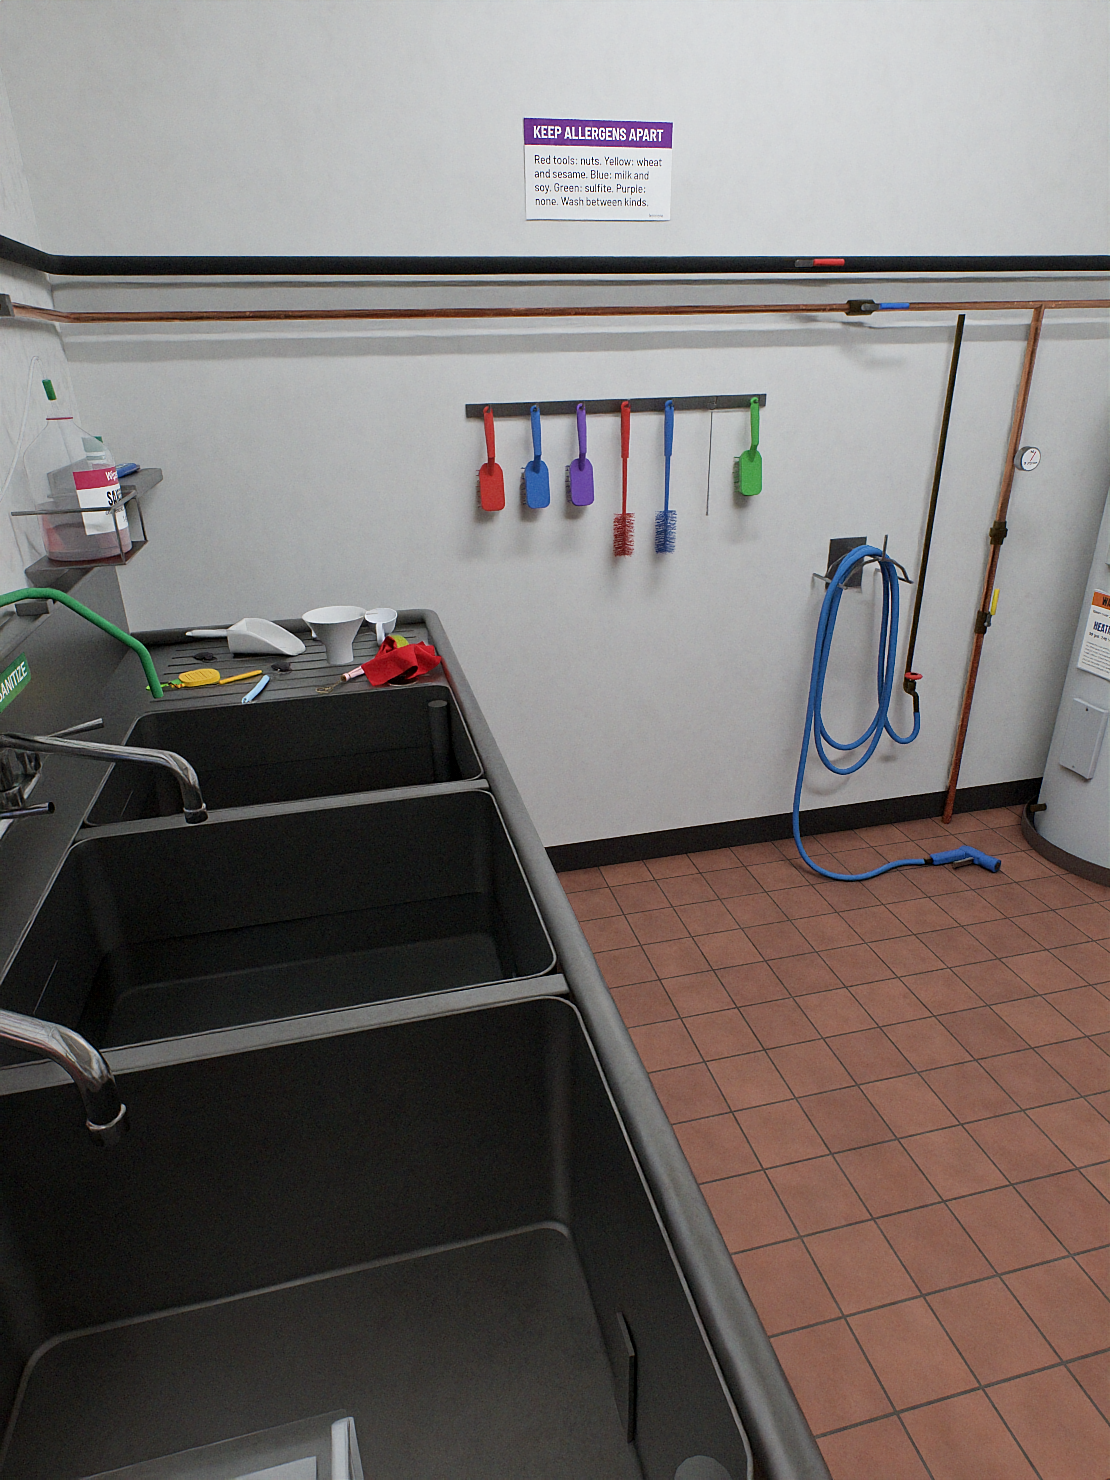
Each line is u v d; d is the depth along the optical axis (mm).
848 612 2690
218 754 1766
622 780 2734
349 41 1871
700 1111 1911
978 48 2164
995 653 2878
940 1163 1777
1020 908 2574
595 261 2092
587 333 2206
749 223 2195
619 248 2148
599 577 2461
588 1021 880
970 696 2853
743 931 2501
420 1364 903
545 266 2071
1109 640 2528
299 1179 936
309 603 2302
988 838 2944
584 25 1957
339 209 1983
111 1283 929
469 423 2223
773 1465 525
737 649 2650
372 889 1394
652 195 2117
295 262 1951
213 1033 888
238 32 1823
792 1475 515
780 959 2382
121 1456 834
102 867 1277
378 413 2164
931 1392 1390
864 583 2664
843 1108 1911
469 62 1934
